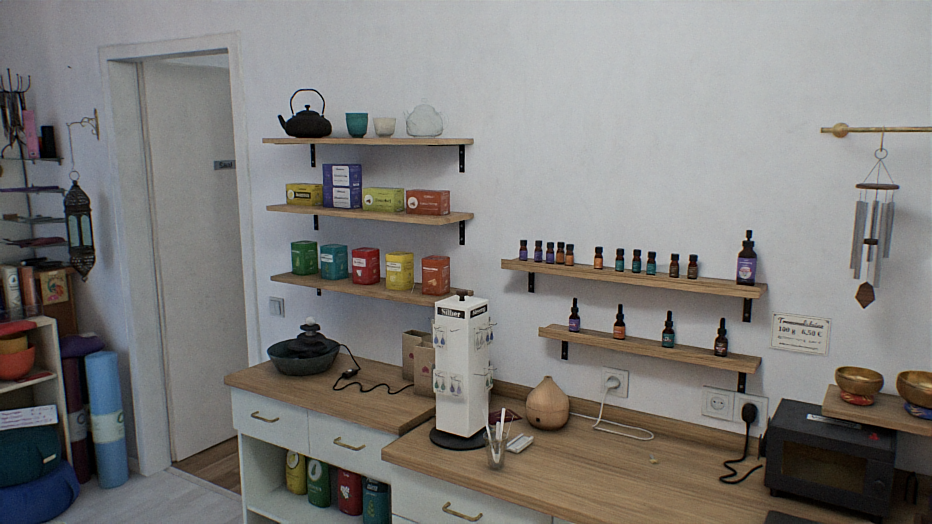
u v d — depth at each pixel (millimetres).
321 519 2403
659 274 1885
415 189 2221
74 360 3386
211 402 3845
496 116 2125
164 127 3438
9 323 3177
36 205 3754
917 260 1589
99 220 3440
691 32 1776
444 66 2198
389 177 2393
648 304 1955
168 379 3627
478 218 2220
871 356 1671
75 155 3463
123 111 3253
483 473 1742
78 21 3260
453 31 2160
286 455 2586
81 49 3284
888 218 1508
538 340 2171
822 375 1737
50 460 3128
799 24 1642
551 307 2127
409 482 1873
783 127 1695
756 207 1758
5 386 3124
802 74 1655
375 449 2064
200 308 3722
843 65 1607
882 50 1562
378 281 2393
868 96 1590
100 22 3167
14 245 3737
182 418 3696
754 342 1814
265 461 2558
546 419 1970
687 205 1851
